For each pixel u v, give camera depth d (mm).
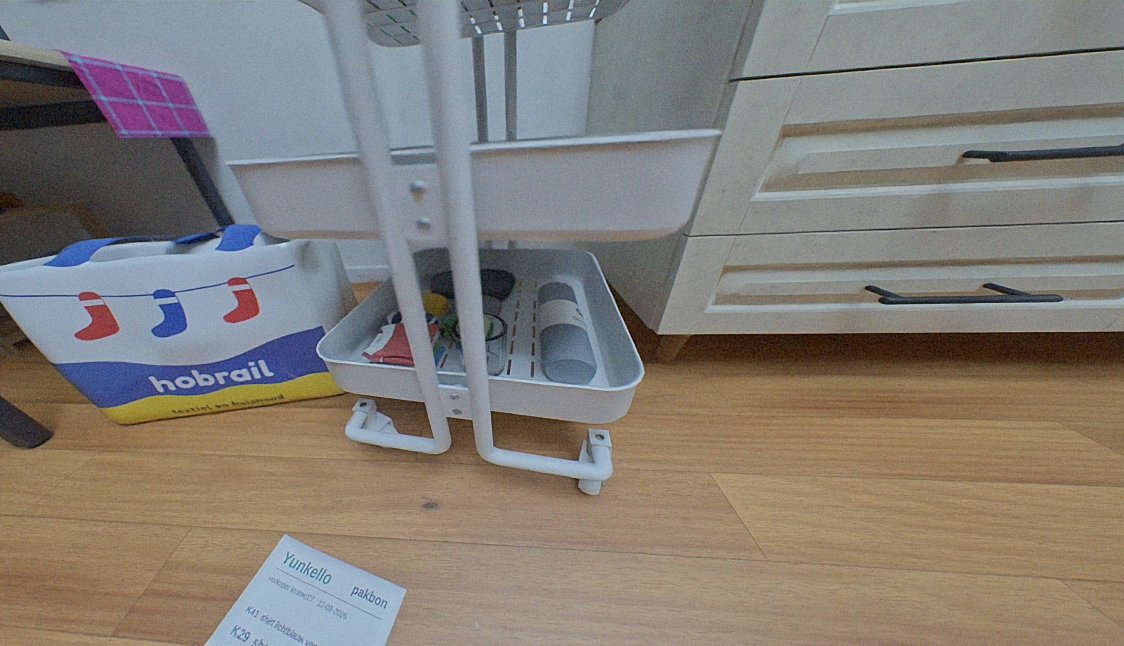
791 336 650
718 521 356
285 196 244
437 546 351
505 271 664
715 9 325
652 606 296
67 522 400
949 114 306
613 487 397
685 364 593
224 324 481
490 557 339
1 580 348
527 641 281
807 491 379
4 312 832
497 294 576
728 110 318
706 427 467
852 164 336
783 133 330
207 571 343
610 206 198
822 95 304
